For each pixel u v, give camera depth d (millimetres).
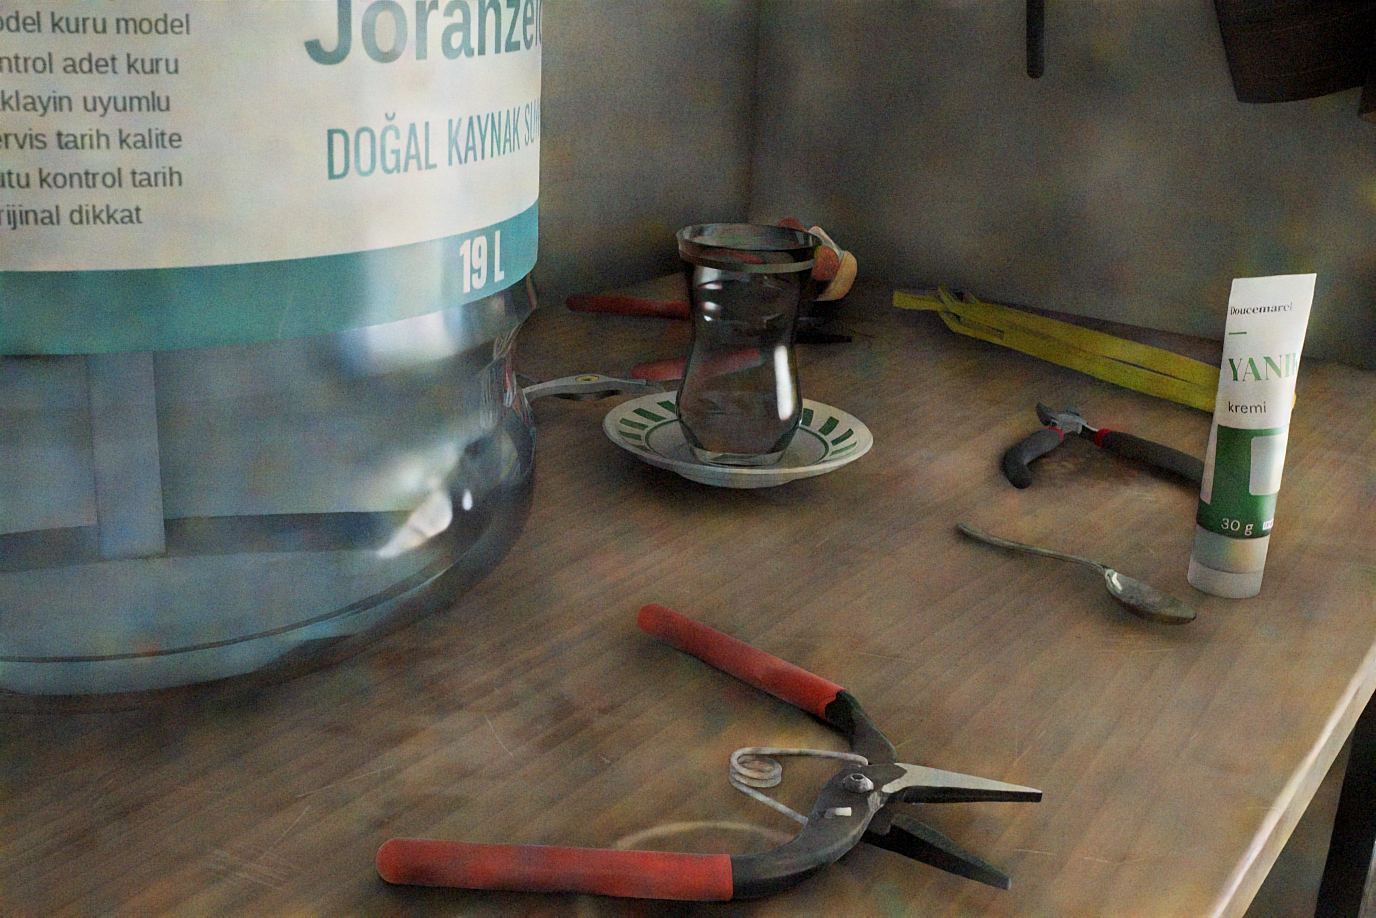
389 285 406
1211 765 431
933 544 581
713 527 586
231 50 360
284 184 377
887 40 1017
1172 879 376
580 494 613
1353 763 884
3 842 366
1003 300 1015
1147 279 958
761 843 383
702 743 430
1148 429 735
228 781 398
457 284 429
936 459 676
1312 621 529
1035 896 367
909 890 367
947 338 885
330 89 378
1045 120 970
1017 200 993
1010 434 717
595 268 972
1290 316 529
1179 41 913
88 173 355
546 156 908
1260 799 414
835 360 827
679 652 483
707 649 467
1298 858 993
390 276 406
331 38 375
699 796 403
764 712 449
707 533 580
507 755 418
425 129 404
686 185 1035
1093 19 938
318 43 373
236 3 358
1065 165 970
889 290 999
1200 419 756
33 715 425
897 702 458
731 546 569
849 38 1032
